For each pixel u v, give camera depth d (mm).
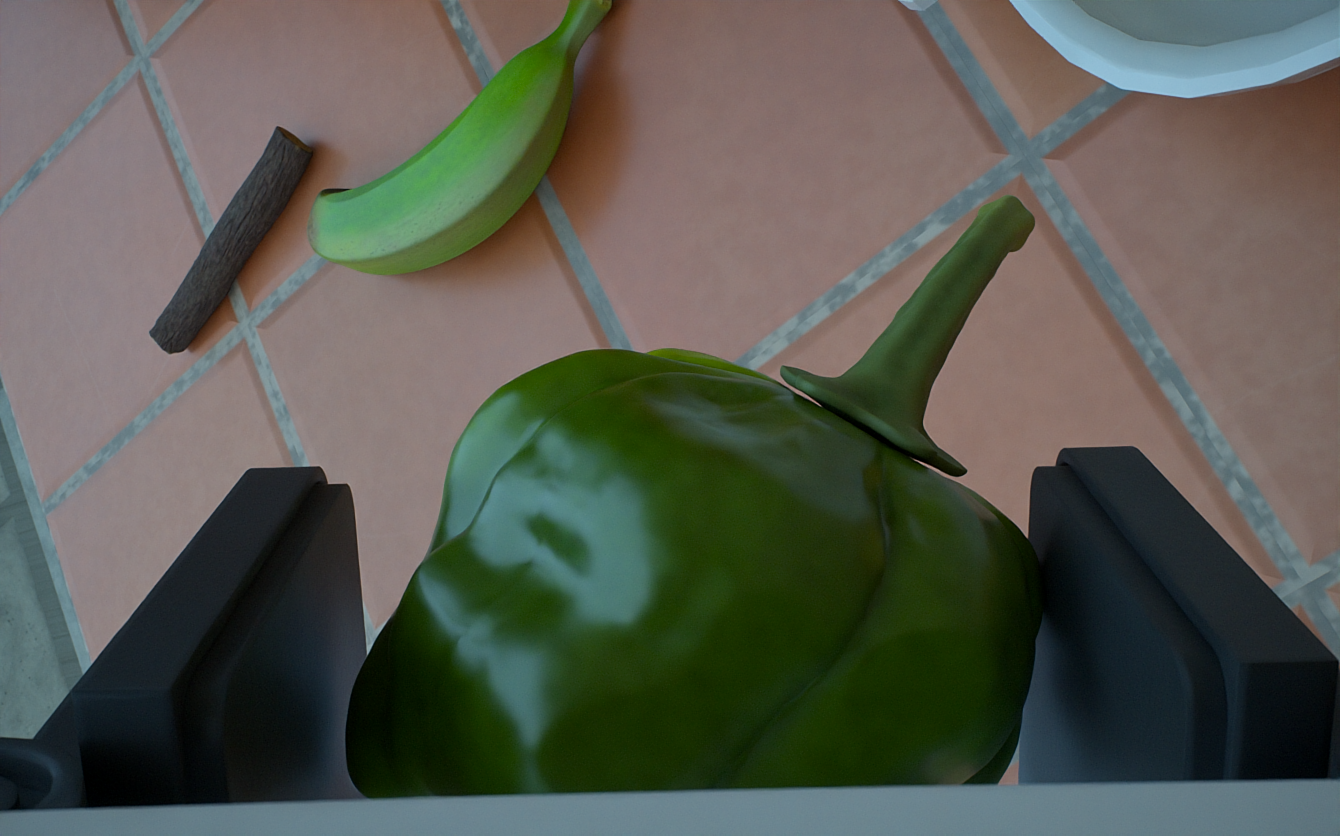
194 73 468
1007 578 101
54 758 80
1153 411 304
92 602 467
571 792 92
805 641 94
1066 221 318
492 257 398
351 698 112
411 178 382
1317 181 293
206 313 446
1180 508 104
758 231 357
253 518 106
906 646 95
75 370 483
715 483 96
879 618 96
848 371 113
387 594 405
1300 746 83
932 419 329
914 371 112
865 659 95
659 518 95
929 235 334
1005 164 326
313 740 105
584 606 96
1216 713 84
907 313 114
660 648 94
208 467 446
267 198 431
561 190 388
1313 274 291
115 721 82
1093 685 103
